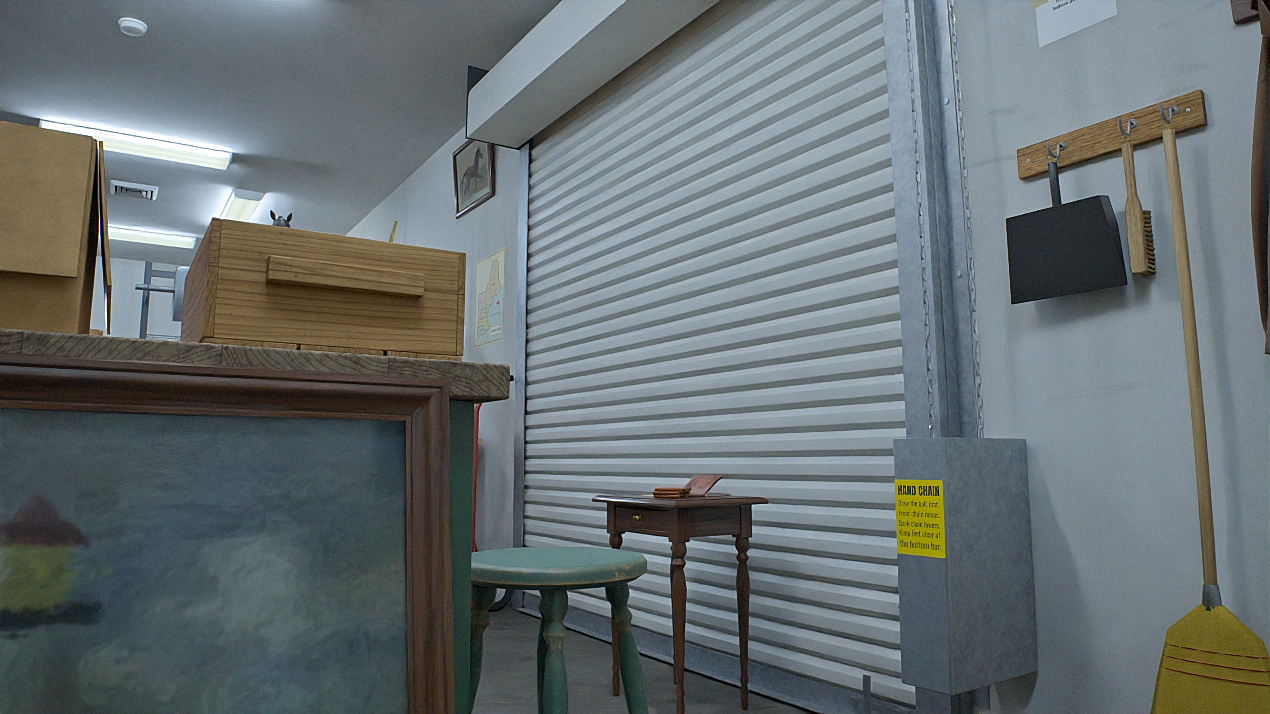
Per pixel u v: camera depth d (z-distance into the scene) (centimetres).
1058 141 194.8
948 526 175.9
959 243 218.2
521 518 410.2
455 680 86.6
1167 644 161.4
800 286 260.5
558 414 390.2
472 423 91.2
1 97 484.9
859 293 238.9
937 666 174.3
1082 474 186.0
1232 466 159.9
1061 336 192.9
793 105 268.2
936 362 212.5
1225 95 165.3
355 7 397.7
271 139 562.2
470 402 91.4
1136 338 178.0
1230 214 163.4
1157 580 170.2
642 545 322.6
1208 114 168.0
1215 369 163.9
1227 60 165.2
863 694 219.0
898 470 187.3
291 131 549.0
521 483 413.0
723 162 298.1
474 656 124.6
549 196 414.6
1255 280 158.7
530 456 412.3
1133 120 179.6
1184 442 168.0
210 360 74.3
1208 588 155.6
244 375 73.5
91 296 97.0
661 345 323.5
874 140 238.4
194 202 697.6
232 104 505.0
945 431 211.2
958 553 176.8
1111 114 185.9
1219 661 152.1
